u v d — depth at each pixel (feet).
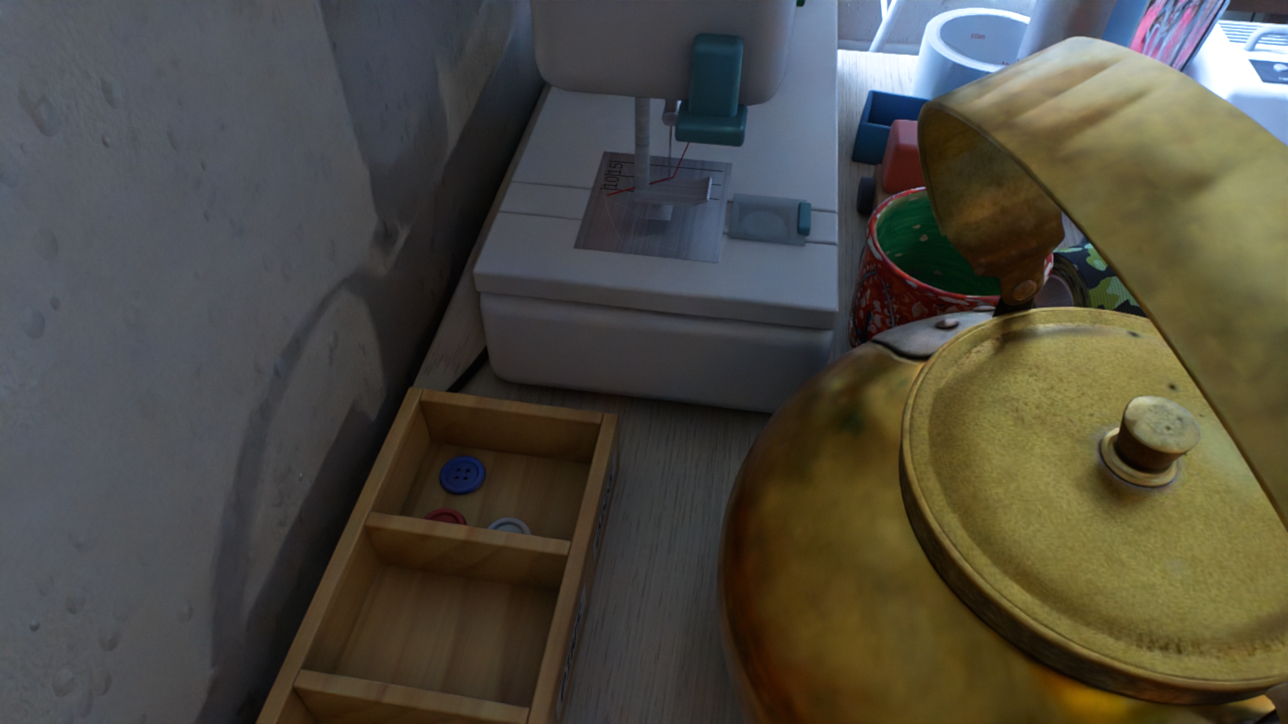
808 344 1.305
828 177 1.469
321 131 1.218
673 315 1.318
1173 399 0.865
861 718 0.798
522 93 2.236
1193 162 0.562
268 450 1.174
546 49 1.082
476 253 1.758
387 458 1.250
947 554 0.775
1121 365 0.896
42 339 0.766
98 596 0.875
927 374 0.906
